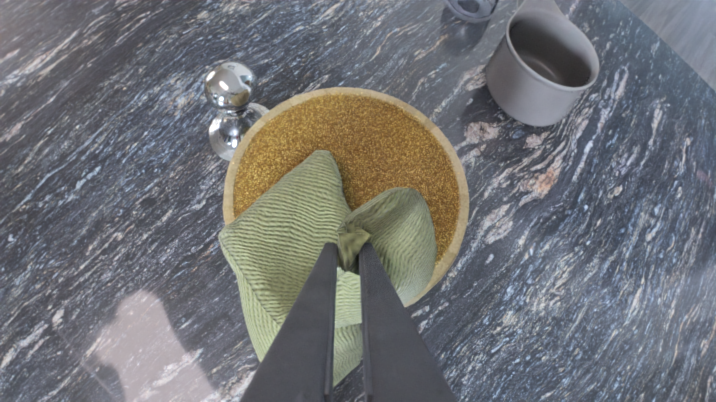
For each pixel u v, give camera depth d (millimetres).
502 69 364
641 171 393
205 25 412
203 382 292
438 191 255
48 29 402
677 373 317
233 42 405
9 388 268
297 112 267
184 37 404
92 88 375
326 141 260
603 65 442
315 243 216
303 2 432
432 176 257
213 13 418
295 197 217
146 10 417
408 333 116
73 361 284
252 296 220
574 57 378
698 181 398
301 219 216
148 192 342
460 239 246
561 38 378
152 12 416
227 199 244
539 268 346
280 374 98
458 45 426
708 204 388
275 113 266
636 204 378
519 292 337
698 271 357
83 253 317
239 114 320
